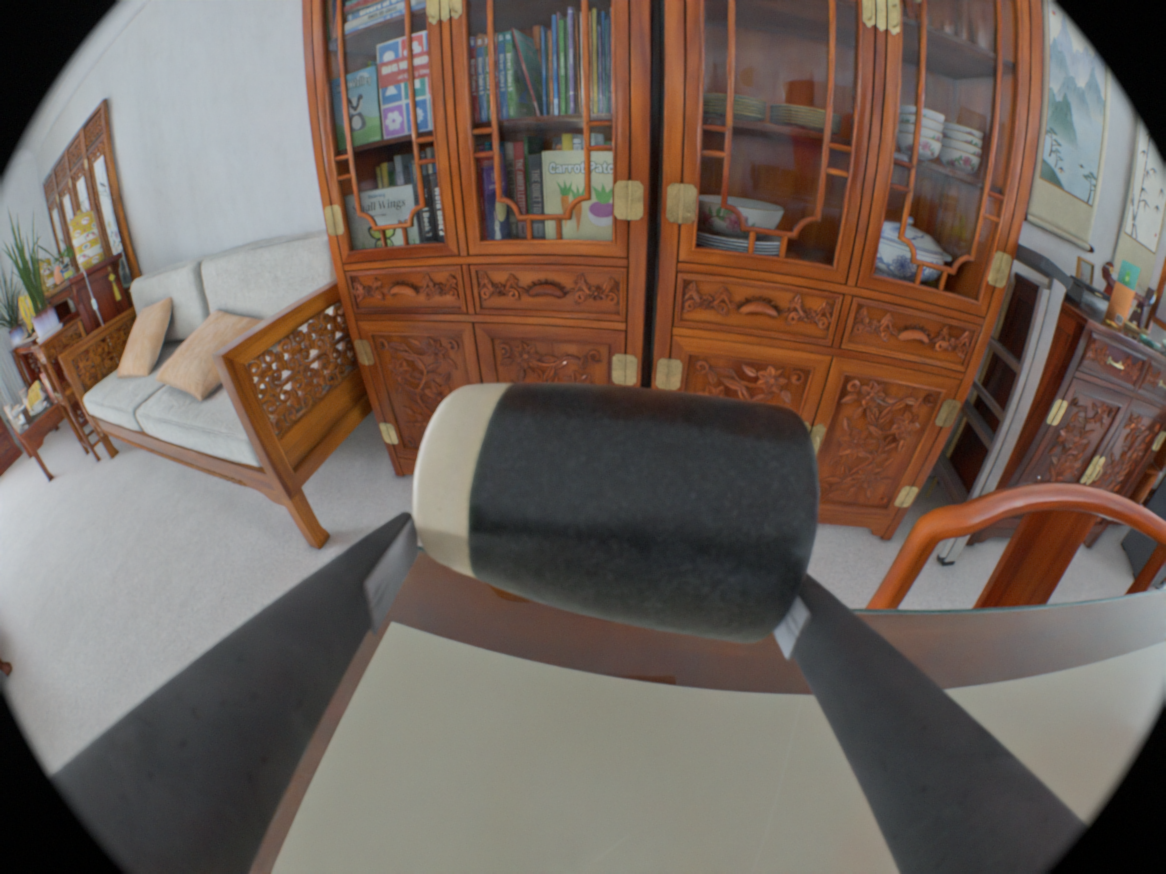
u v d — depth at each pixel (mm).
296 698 56
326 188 929
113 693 675
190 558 1163
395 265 1039
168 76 978
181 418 1108
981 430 923
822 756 151
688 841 128
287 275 1303
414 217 993
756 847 122
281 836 116
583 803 145
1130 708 93
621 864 122
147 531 1234
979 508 287
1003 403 1053
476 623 229
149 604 973
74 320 1303
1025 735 122
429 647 207
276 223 1430
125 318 1600
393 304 1120
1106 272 672
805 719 168
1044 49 452
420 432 1395
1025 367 701
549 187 912
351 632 80
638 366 1078
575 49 698
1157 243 558
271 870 100
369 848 118
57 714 509
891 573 336
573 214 942
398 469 1523
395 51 732
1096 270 786
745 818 133
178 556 1161
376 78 781
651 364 1509
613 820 138
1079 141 569
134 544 1168
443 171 869
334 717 175
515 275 1007
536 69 795
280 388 1057
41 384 1535
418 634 213
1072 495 279
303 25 640
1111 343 623
